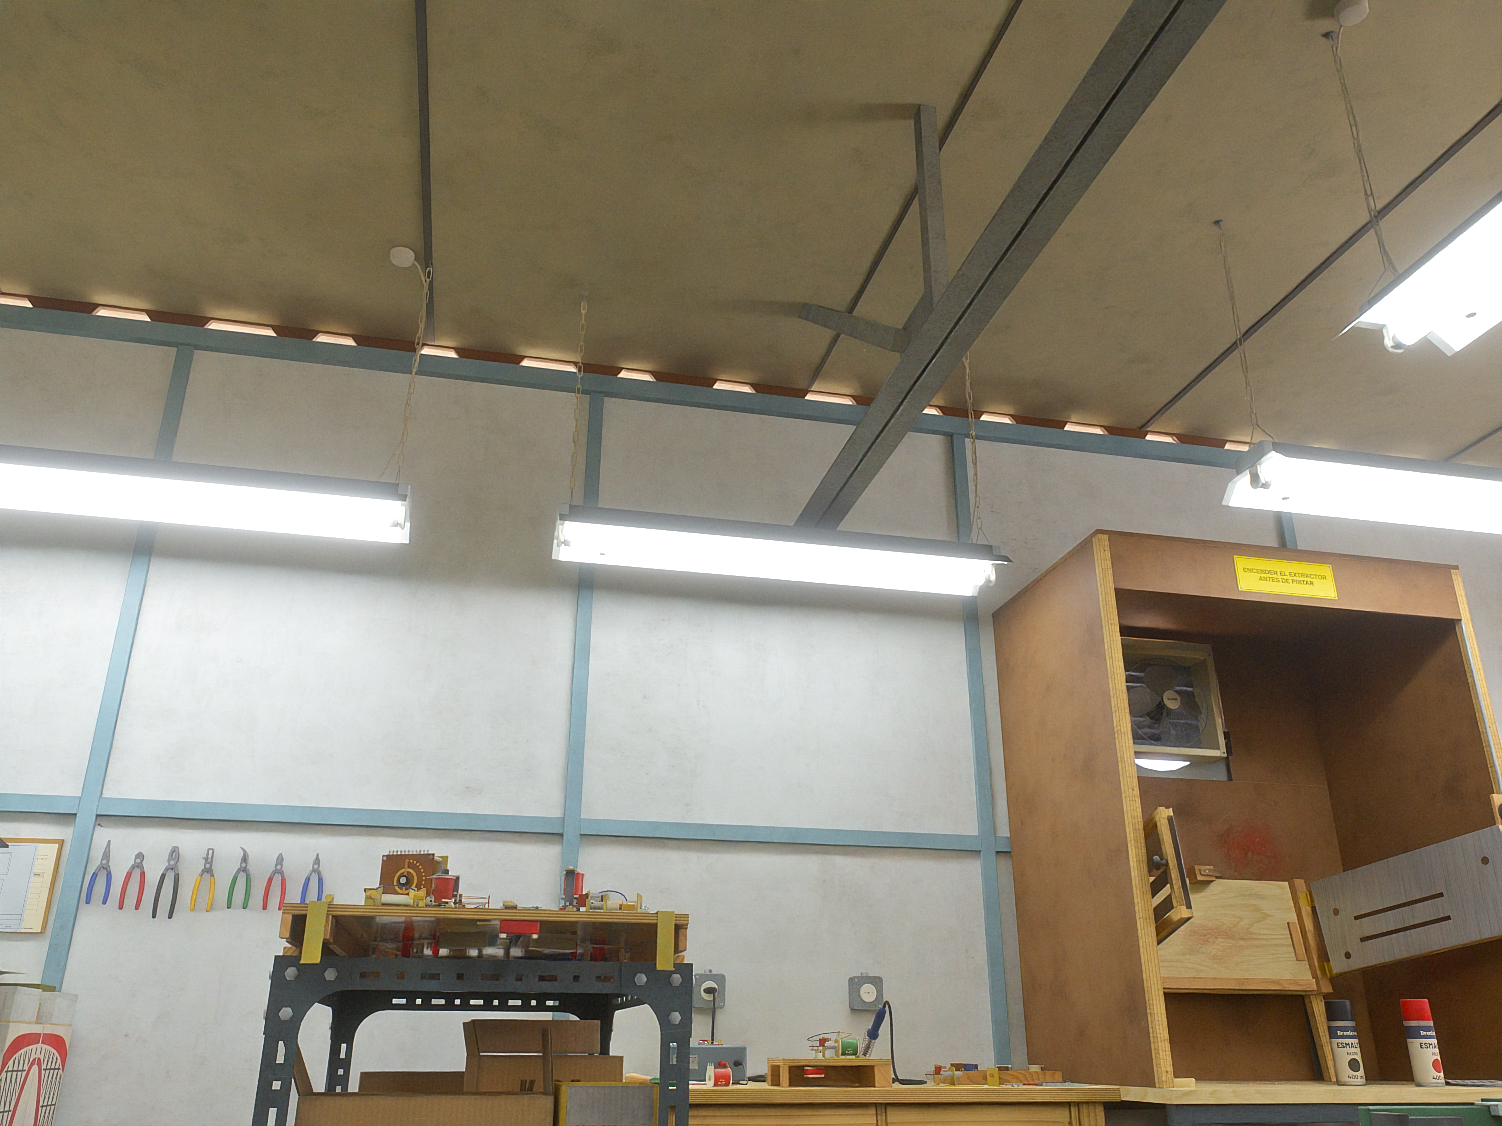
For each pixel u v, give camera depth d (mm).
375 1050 2975
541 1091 1735
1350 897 3376
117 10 2529
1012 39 2588
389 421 3609
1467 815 3264
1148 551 3172
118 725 3123
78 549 3267
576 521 3052
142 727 3134
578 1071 1799
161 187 3049
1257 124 2821
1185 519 4127
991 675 3739
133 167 2980
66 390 3425
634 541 3185
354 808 3158
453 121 2824
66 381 3434
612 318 3583
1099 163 1964
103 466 2808
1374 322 2302
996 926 3422
